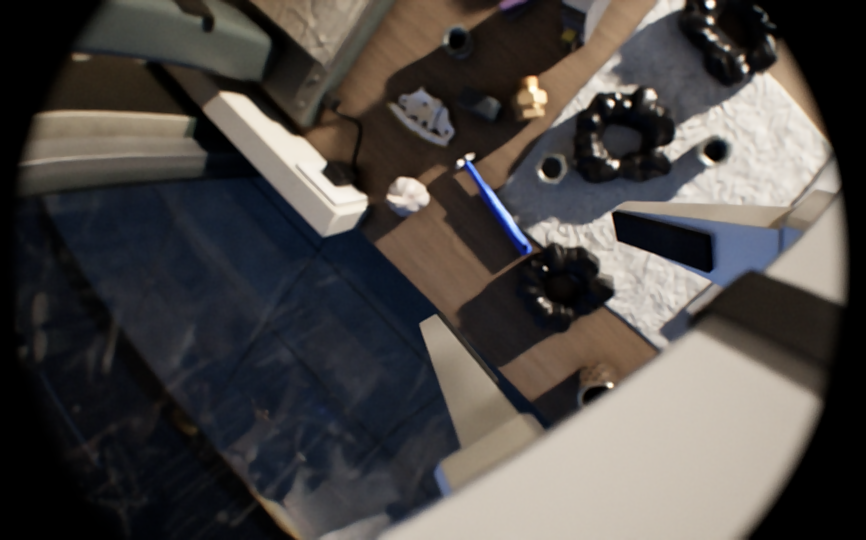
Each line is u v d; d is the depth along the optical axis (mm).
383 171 558
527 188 488
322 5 447
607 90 424
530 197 490
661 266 451
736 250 76
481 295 550
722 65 349
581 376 500
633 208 104
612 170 419
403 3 484
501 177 497
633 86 413
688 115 399
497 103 430
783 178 374
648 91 386
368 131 550
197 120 557
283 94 543
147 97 507
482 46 463
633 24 395
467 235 535
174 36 376
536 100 425
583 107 439
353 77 537
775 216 68
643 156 405
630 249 460
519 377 561
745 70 339
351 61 513
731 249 77
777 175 376
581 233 478
